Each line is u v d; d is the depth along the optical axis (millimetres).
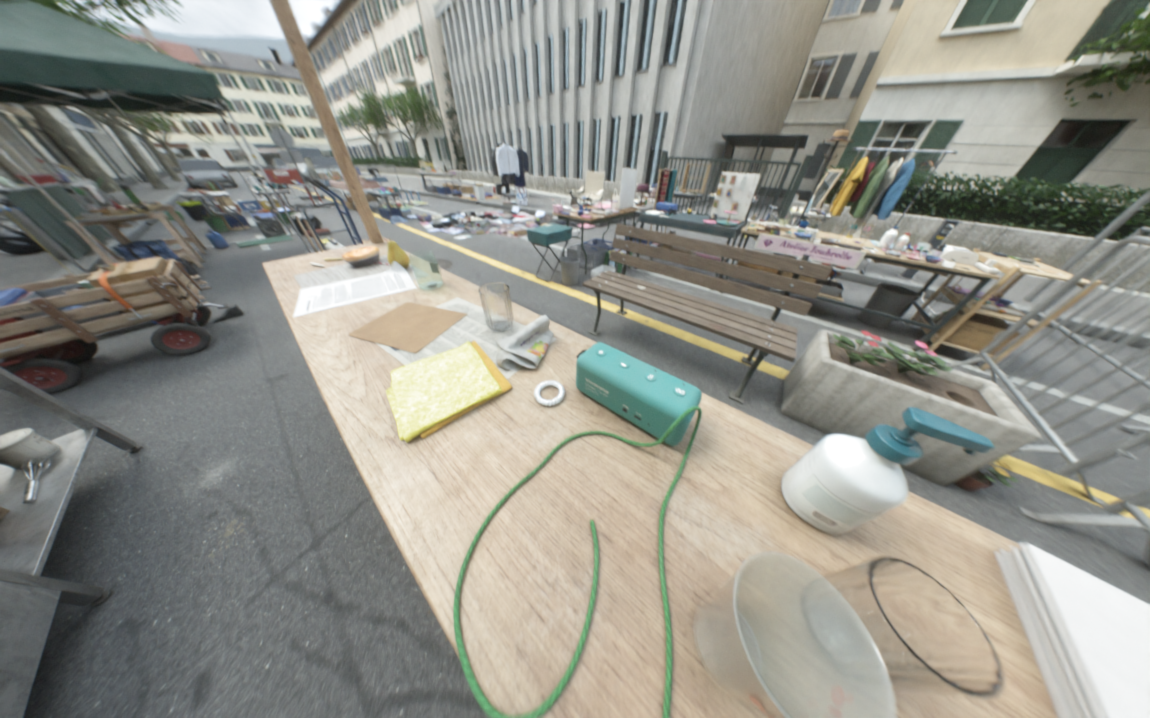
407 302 677
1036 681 182
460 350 507
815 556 252
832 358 1343
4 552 679
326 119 875
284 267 882
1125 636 180
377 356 495
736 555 253
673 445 347
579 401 420
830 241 2185
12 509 769
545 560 247
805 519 275
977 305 1780
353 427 362
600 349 407
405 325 586
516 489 303
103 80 2169
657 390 340
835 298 2322
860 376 1178
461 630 205
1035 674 184
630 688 183
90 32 2239
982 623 209
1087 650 175
